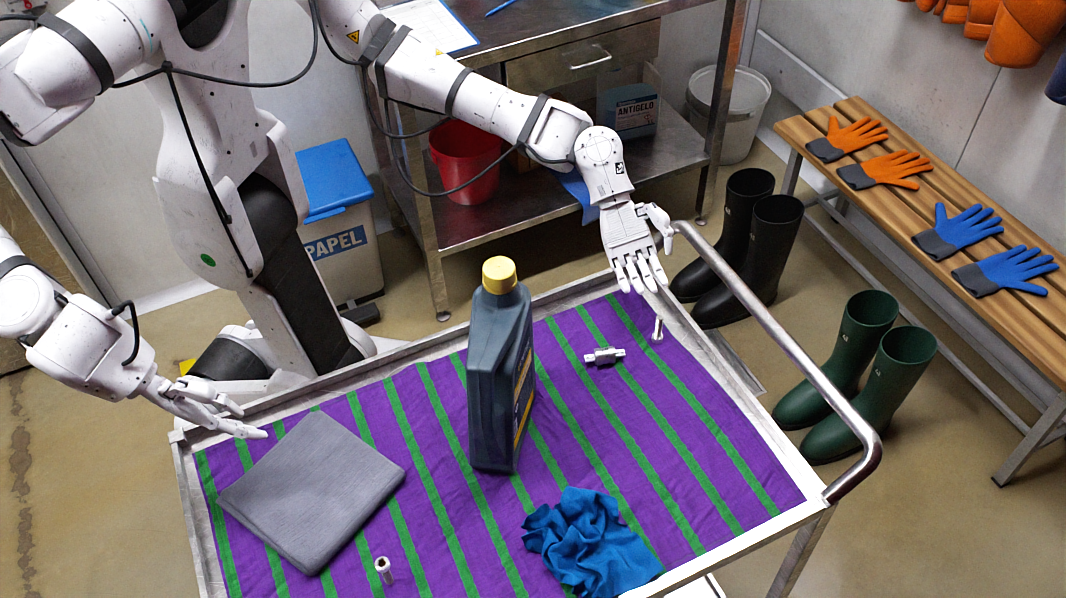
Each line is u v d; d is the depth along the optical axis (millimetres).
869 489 2087
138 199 2345
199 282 2643
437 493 1170
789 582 1313
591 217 2448
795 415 2174
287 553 1091
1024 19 1775
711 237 2723
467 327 1357
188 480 1200
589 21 1950
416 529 1134
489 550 1110
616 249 1309
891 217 2122
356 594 1075
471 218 2386
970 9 1877
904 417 2226
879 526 2018
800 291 2548
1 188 2029
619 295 1411
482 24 1959
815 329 2444
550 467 1192
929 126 2323
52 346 911
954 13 1932
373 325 2521
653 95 2492
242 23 1138
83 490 2170
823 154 2289
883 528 2014
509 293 1073
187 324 2553
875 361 1978
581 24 1943
